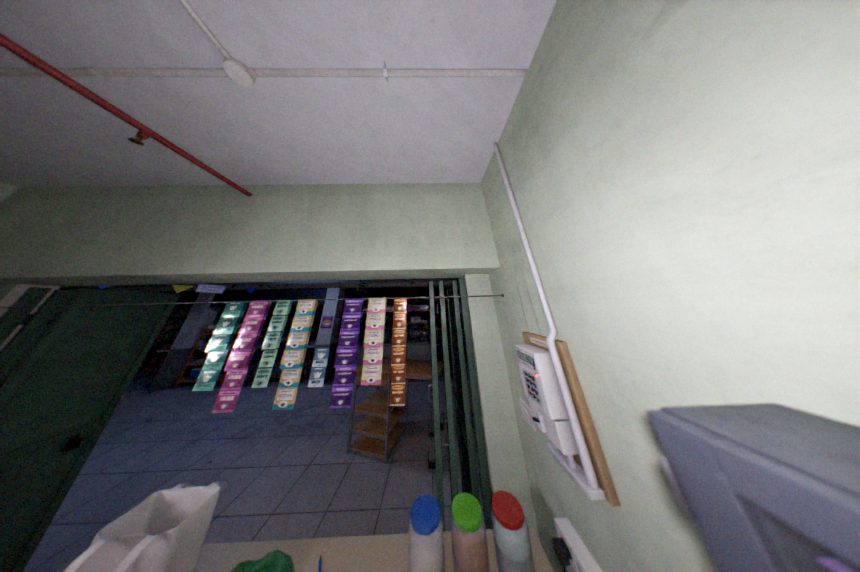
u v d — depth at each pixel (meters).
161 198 1.031
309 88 0.619
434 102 0.671
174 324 5.434
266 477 1.487
